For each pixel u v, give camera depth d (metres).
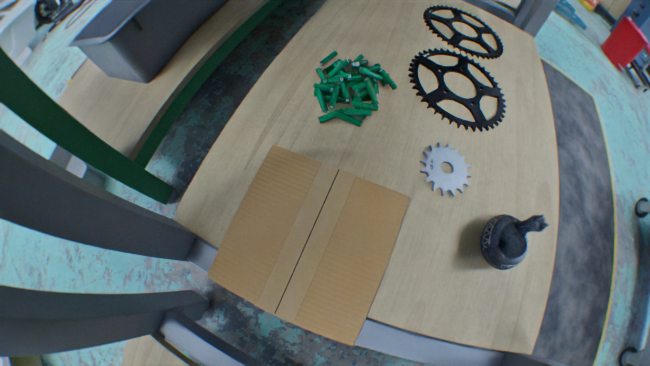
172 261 0.479
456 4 0.557
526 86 0.439
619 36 0.781
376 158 0.360
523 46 0.505
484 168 0.357
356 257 0.275
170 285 0.458
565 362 0.350
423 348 0.275
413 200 0.337
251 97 0.401
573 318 0.400
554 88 0.712
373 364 0.411
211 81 0.677
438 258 0.307
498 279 0.292
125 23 0.273
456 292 0.288
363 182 0.309
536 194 0.341
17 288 0.070
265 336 0.431
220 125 0.614
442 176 0.344
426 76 0.426
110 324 0.170
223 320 0.438
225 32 0.480
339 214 0.293
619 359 0.292
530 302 0.274
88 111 0.409
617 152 0.628
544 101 0.426
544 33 0.910
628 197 0.545
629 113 0.756
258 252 0.275
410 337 0.282
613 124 0.692
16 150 0.063
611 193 0.542
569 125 0.643
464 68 0.435
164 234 0.255
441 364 0.264
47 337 0.078
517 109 0.409
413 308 0.282
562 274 0.454
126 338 0.198
